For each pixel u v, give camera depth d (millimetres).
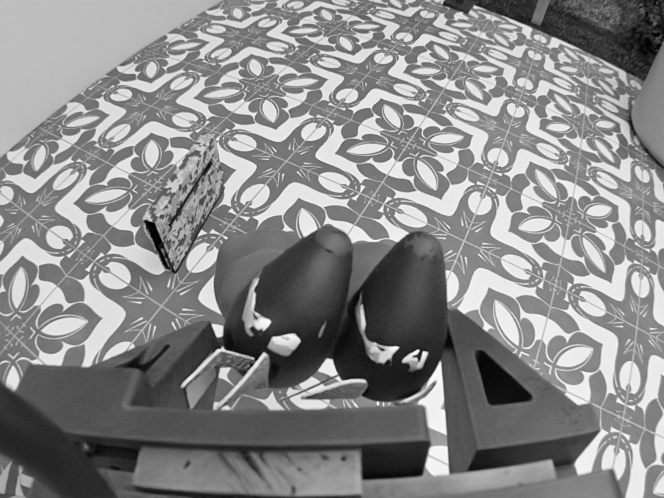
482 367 114
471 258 474
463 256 474
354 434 69
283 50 693
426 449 70
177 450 71
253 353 111
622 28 2843
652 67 586
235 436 71
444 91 654
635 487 331
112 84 625
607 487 55
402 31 762
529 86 693
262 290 111
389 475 78
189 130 565
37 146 540
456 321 120
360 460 70
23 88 508
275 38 716
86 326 398
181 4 710
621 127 659
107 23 587
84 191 496
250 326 109
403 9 824
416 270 105
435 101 636
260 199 502
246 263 151
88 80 613
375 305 108
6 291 410
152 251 453
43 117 566
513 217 513
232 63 664
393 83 655
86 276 430
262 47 696
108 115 580
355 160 548
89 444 75
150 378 92
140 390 82
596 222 521
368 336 108
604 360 409
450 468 117
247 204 497
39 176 507
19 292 411
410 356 107
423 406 73
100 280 428
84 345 387
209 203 474
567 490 57
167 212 385
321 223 488
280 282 110
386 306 107
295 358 113
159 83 627
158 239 407
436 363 116
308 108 604
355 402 377
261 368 108
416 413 71
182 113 585
